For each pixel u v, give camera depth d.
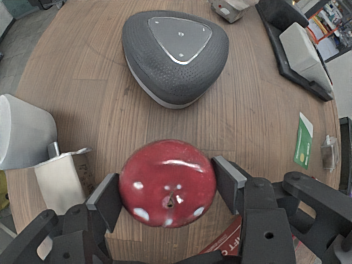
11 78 0.774
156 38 0.101
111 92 0.121
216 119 0.138
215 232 0.121
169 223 0.066
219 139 0.135
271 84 0.164
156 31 0.102
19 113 0.055
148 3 0.147
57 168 0.076
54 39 0.114
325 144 0.173
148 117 0.125
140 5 0.144
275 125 0.154
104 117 0.117
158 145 0.076
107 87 0.121
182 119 0.131
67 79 0.113
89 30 0.125
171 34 0.104
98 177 0.109
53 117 0.106
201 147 0.131
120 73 0.126
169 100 0.109
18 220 0.072
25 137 0.060
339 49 3.872
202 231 0.119
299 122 0.167
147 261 0.103
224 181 0.070
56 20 0.116
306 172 0.160
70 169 0.079
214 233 0.120
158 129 0.125
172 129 0.128
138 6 0.143
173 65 0.100
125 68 0.127
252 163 0.140
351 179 0.620
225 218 0.125
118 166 0.114
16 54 0.801
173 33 0.105
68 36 0.118
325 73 0.143
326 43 2.889
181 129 0.129
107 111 0.118
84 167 0.096
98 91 0.119
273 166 0.145
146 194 0.063
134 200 0.062
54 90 0.109
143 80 0.107
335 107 0.228
